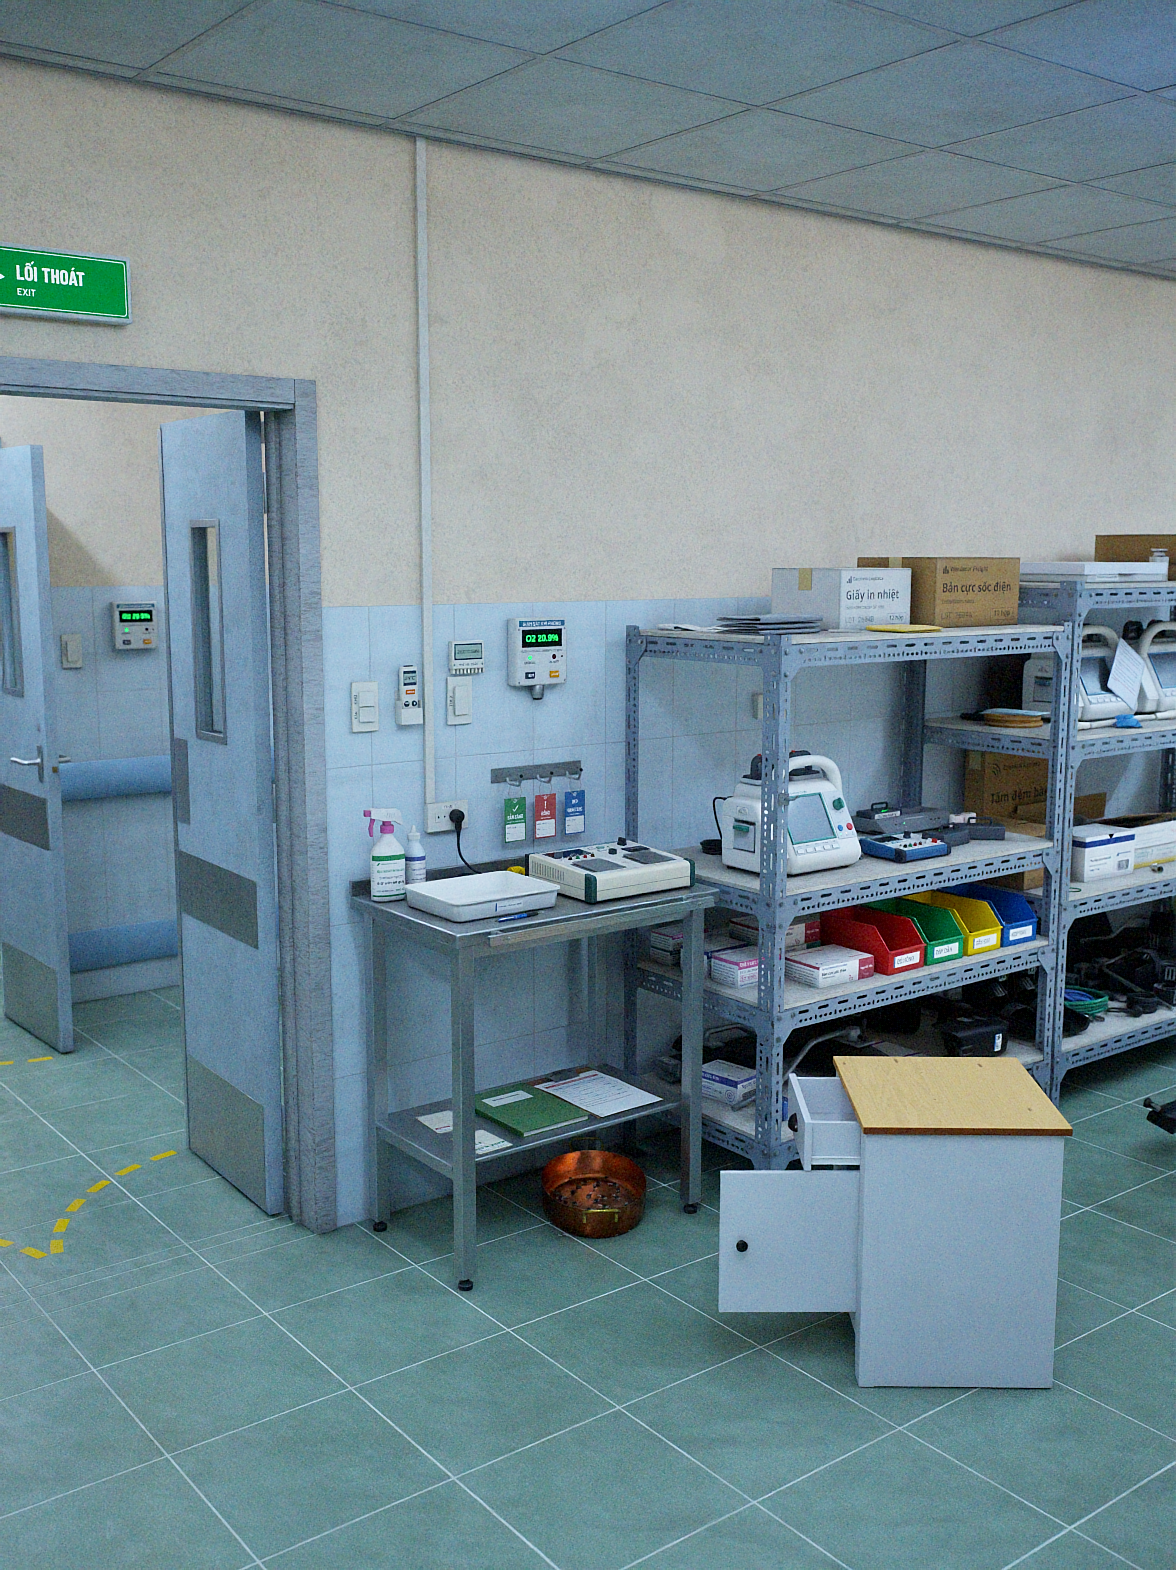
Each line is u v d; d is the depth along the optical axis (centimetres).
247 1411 315.2
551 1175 424.4
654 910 377.4
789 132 372.7
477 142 382.4
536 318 404.1
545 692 420.4
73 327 332.3
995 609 453.3
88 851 593.8
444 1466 296.4
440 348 387.7
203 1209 411.5
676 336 433.3
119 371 338.3
